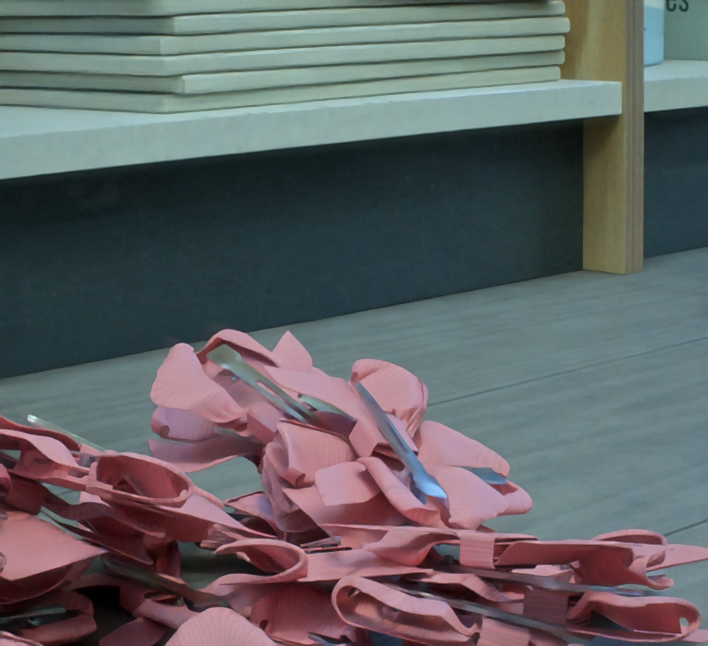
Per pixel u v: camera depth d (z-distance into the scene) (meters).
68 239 0.872
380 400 0.567
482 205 1.062
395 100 0.967
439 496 0.517
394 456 0.535
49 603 0.524
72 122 0.867
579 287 1.070
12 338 0.857
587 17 1.101
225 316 0.943
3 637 0.446
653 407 0.782
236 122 0.896
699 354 0.884
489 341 0.923
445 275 1.048
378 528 0.468
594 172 1.113
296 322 0.976
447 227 1.045
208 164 0.924
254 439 0.590
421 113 0.980
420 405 0.563
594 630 0.458
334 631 0.471
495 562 0.457
